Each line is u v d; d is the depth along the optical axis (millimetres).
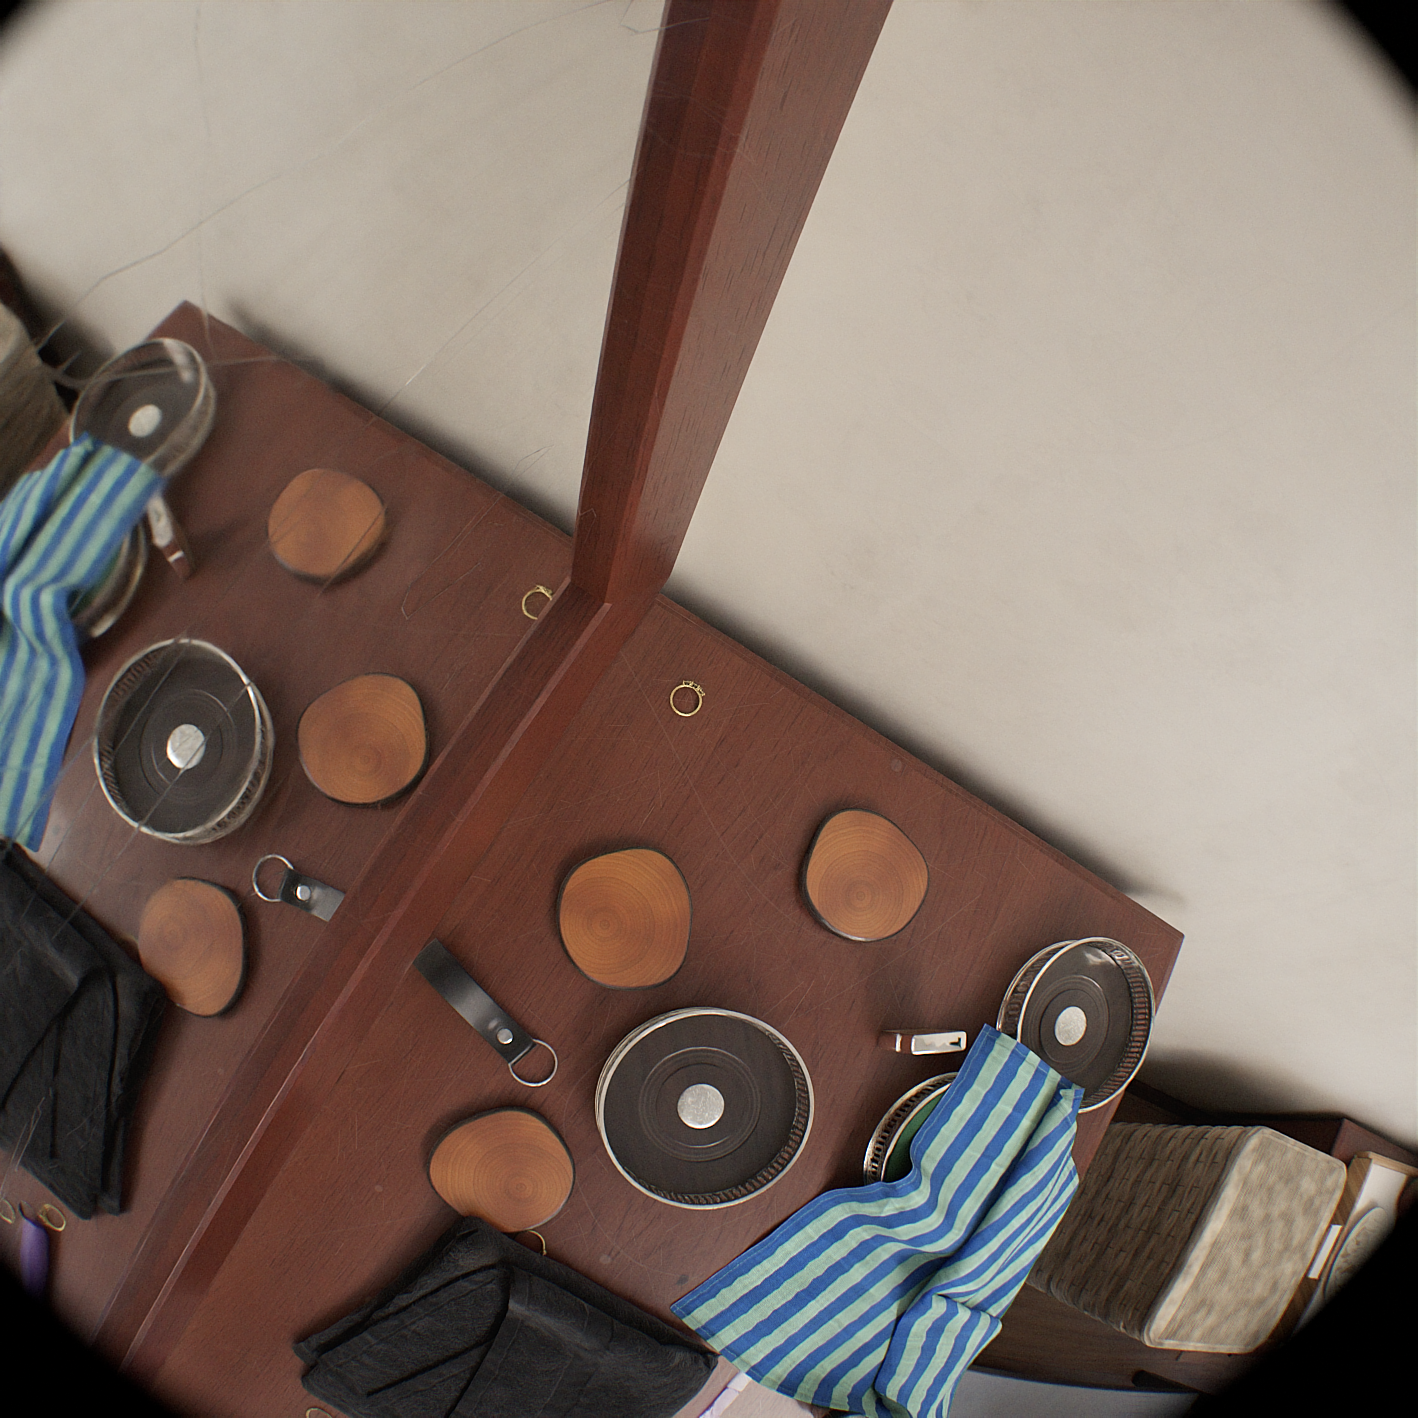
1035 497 378
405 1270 393
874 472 431
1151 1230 734
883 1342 419
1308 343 224
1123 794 534
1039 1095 471
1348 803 387
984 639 492
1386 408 216
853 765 570
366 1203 411
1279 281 215
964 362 340
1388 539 255
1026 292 292
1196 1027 828
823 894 525
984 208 271
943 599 484
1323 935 509
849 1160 473
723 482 511
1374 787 362
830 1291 433
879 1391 395
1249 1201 666
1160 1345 583
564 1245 425
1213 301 241
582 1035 479
